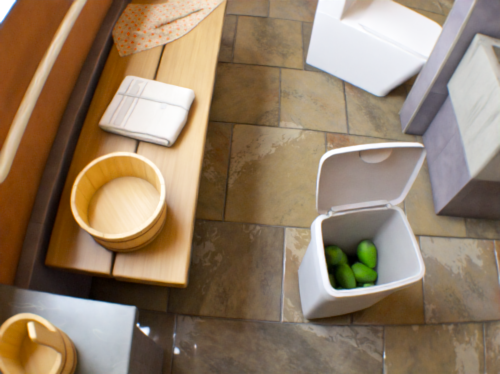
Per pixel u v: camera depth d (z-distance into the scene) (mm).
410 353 1355
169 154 1151
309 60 1958
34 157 996
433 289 1474
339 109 1854
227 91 1867
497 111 1121
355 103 1879
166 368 1303
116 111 1159
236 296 1437
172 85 1218
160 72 1295
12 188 891
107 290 1416
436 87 1522
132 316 783
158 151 1153
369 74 1820
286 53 2008
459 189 1434
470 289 1477
